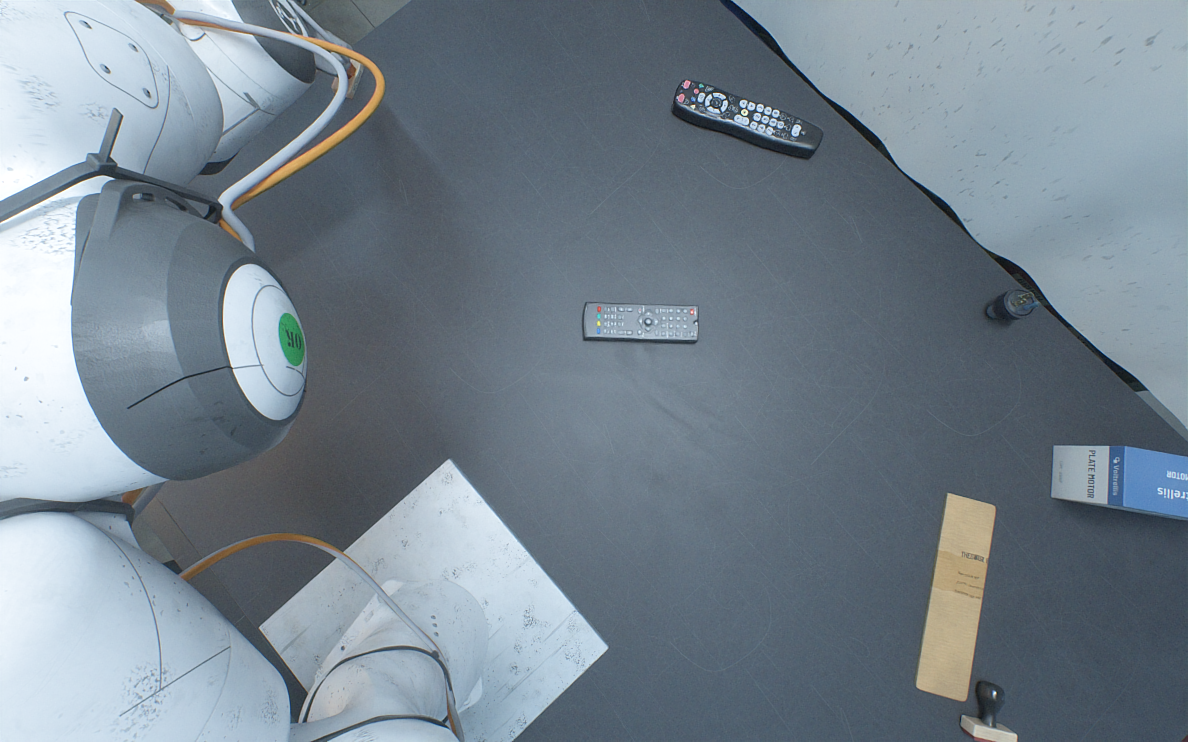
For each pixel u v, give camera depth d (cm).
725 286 75.7
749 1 80.1
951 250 76.2
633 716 67.5
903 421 72.7
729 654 68.5
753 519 70.9
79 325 17.3
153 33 26.9
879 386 73.4
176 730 20.9
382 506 71.5
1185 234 56.2
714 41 81.4
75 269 18.0
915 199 77.4
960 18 58.6
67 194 20.0
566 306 75.4
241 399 20.0
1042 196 64.3
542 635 67.7
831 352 74.1
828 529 70.6
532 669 67.2
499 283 76.0
